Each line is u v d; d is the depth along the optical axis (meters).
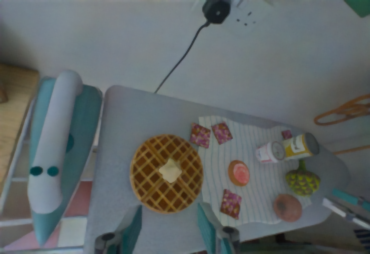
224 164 0.513
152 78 0.567
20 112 0.442
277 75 0.589
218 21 0.355
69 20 0.373
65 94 0.258
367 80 0.647
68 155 0.292
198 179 0.442
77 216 0.329
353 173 1.328
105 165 0.365
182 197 0.406
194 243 0.394
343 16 0.401
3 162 0.395
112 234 0.129
